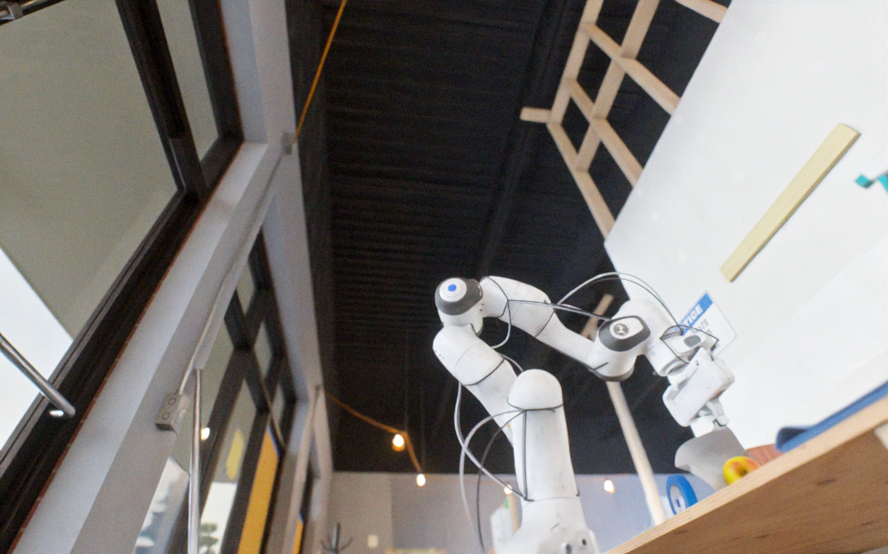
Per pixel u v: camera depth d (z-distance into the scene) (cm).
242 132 220.5
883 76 105.5
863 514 71.6
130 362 125.4
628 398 832.5
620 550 86.7
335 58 366.0
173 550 184.2
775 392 131.8
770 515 68.4
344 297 591.2
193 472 126.5
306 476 566.9
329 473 676.6
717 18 167.8
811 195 124.1
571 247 436.8
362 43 357.9
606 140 255.6
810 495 61.0
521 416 82.6
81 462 103.9
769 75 140.8
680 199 184.1
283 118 251.6
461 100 399.9
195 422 137.6
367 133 421.7
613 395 493.6
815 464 51.0
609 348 91.9
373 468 752.6
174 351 135.9
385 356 696.0
